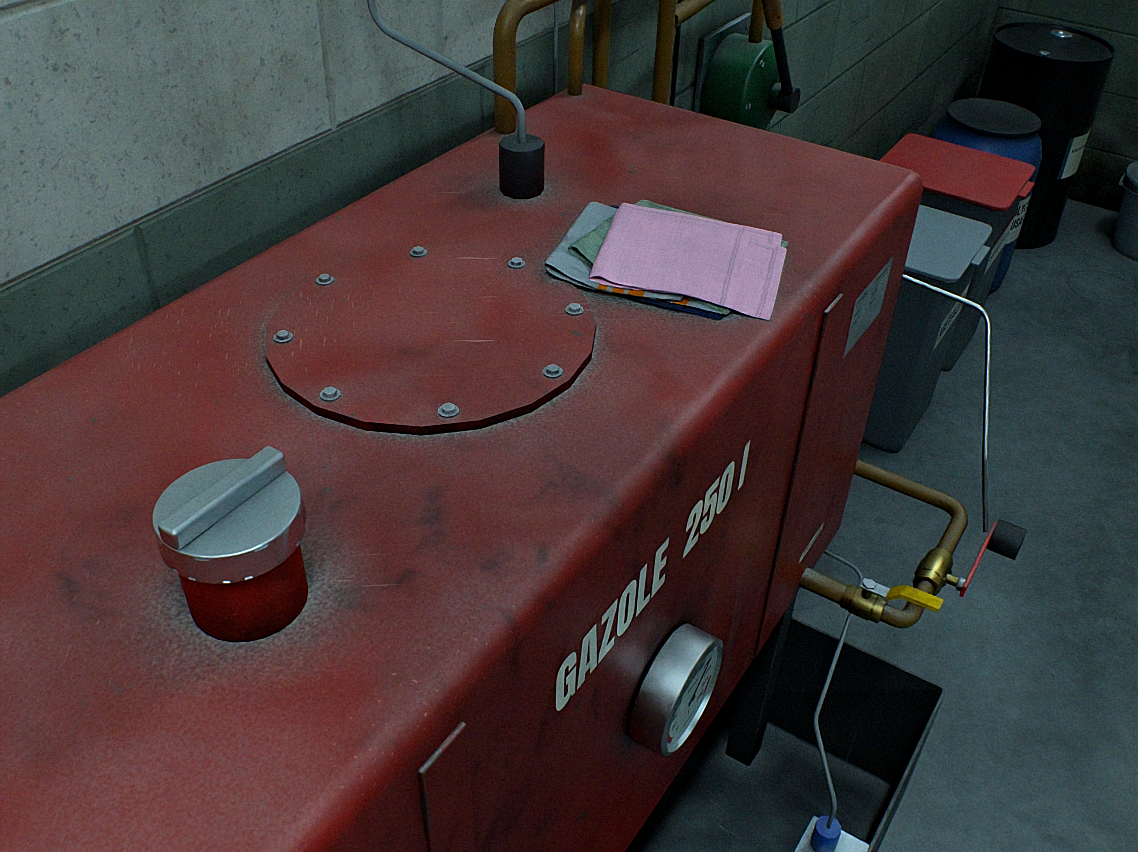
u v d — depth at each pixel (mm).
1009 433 2643
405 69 1128
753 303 873
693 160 1102
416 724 552
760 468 937
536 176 1013
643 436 737
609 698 803
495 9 1222
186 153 923
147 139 883
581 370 795
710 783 1648
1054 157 3221
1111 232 3532
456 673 576
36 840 486
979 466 2538
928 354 2378
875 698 1570
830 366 1025
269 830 495
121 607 602
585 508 678
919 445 2598
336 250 936
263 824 498
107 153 855
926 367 2409
